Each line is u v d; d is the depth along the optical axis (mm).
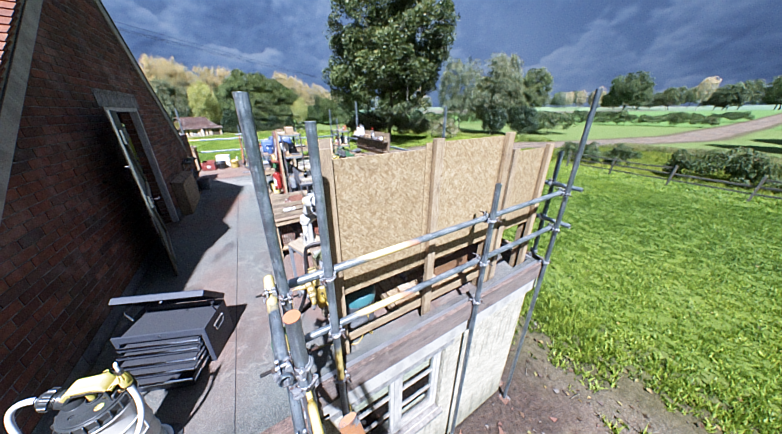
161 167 4247
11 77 1716
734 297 5772
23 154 1699
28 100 1838
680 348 4575
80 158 2262
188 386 1777
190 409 1638
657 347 4613
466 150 1861
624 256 7434
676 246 7926
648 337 4811
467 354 2510
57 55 2268
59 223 1867
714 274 6588
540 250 7825
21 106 1743
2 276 1399
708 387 3938
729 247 7816
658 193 12793
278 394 1720
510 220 2570
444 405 3016
